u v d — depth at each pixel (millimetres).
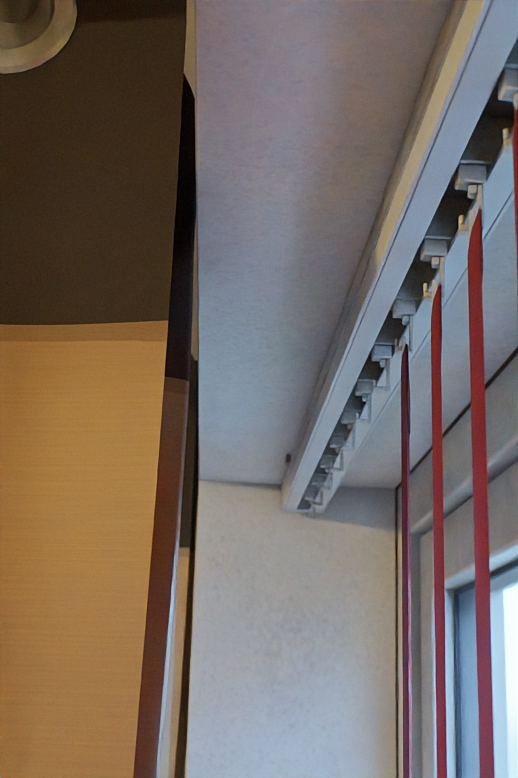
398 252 515
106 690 456
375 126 467
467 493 918
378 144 482
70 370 499
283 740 1124
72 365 499
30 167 529
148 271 504
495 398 795
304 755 1121
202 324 712
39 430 493
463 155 438
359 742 1127
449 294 564
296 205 542
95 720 454
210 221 562
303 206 543
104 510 478
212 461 1101
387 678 1146
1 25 554
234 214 554
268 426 960
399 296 582
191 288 600
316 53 417
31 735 457
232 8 392
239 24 401
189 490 1203
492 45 355
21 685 463
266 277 632
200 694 1133
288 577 1169
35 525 482
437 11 390
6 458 491
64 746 453
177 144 518
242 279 636
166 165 517
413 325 610
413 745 1073
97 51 542
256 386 844
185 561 1184
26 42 545
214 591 1162
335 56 418
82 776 449
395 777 1120
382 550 1182
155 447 480
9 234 520
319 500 1115
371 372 728
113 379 494
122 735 450
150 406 486
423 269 587
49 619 469
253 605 1160
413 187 451
